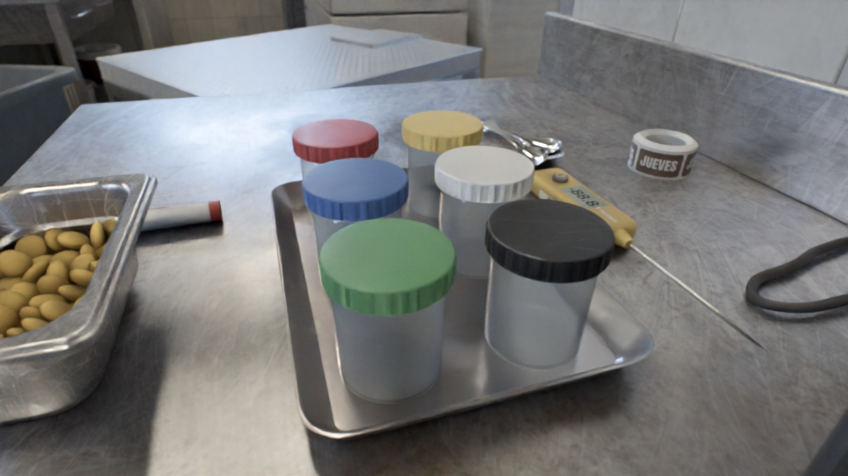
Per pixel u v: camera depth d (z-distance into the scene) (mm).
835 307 314
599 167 515
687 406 253
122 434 236
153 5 3544
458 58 1539
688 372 273
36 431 237
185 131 596
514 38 2344
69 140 566
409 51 1568
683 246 385
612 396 258
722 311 318
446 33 2252
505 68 2408
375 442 234
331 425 236
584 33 716
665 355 284
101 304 219
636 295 332
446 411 225
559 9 812
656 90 598
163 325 302
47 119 923
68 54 2036
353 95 736
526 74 2454
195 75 1278
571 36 747
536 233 248
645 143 488
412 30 2202
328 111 669
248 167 506
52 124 936
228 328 300
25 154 876
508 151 342
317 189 288
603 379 268
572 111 680
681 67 557
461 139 369
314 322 301
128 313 311
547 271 231
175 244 380
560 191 423
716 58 513
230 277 344
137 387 260
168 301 321
